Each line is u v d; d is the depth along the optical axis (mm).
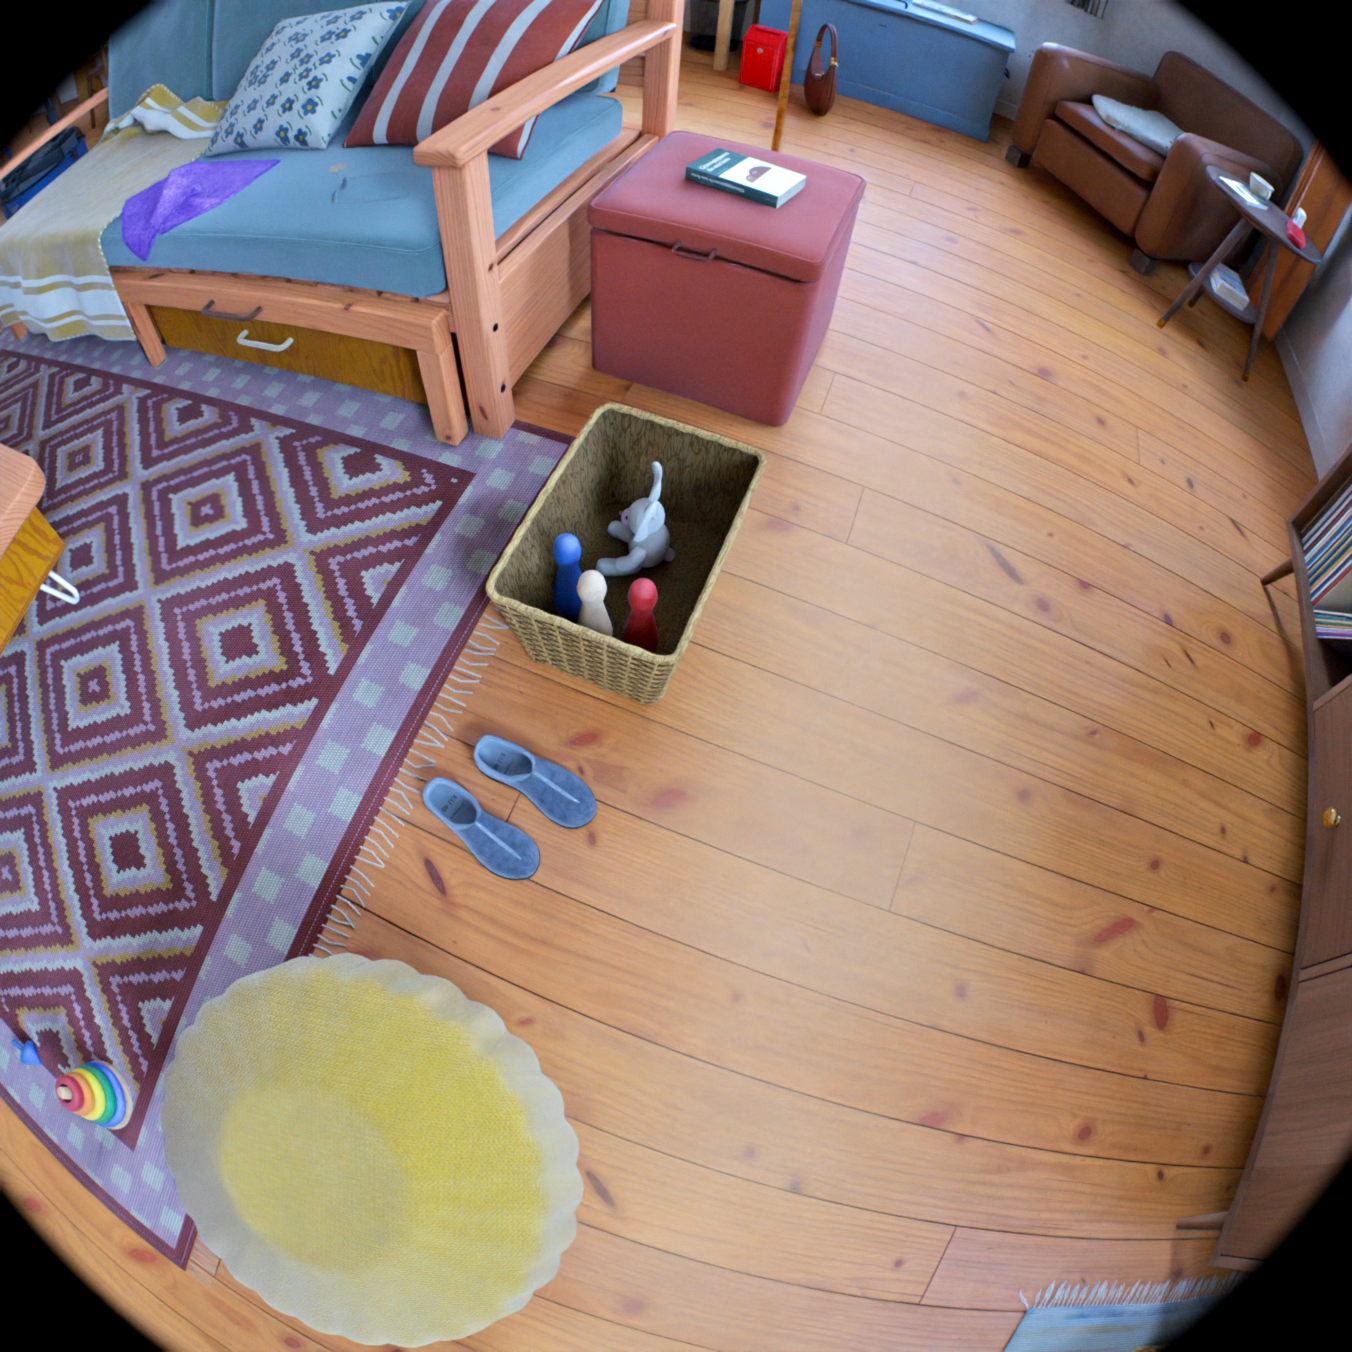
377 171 1101
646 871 1038
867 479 1363
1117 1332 671
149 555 1218
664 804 1082
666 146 1221
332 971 693
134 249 1099
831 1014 959
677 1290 770
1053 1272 756
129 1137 769
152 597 1179
